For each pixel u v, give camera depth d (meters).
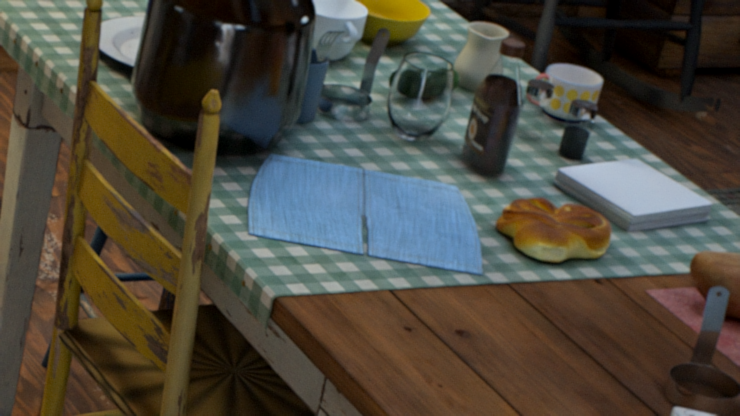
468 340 2.738
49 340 4.181
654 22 5.576
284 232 2.927
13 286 3.716
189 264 2.851
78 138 3.106
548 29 5.475
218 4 3.014
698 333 2.857
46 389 3.322
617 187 3.189
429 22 3.800
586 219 3.008
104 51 3.369
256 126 3.089
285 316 2.740
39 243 3.690
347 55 3.586
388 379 2.612
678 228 3.159
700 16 5.617
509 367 2.690
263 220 2.949
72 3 3.600
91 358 3.194
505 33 3.515
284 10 3.035
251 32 3.016
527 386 2.653
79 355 3.214
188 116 3.078
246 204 2.995
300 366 2.840
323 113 3.330
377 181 3.131
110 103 2.978
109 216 3.026
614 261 3.020
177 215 2.987
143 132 2.900
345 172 3.141
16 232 3.660
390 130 3.322
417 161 3.229
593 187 3.174
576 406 2.627
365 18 3.528
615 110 5.800
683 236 3.136
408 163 3.217
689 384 2.725
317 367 2.676
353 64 3.553
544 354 2.736
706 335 2.700
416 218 3.036
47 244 4.549
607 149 3.394
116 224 3.008
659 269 3.020
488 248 2.992
